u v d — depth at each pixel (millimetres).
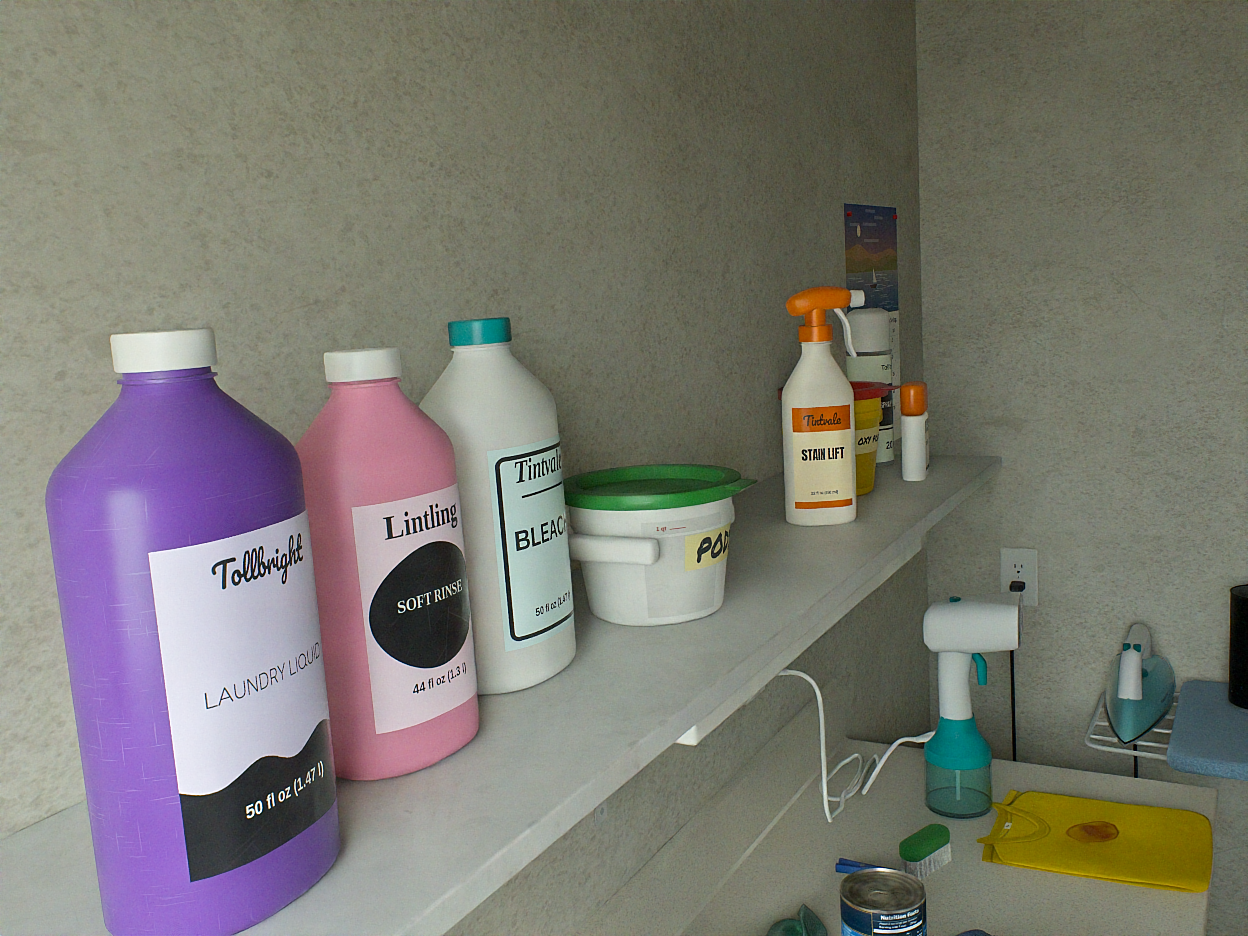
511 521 812
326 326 865
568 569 875
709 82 1436
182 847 514
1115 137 2110
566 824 655
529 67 1091
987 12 2176
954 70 2221
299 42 835
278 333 824
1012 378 2265
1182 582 2182
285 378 830
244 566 523
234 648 520
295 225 835
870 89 2001
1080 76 2121
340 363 685
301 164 839
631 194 1269
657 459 1337
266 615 535
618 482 1057
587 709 791
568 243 1158
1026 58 2158
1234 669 2004
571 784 674
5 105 643
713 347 1464
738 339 1532
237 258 789
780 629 941
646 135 1296
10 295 648
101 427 513
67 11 675
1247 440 2092
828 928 1357
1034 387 2248
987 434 2305
